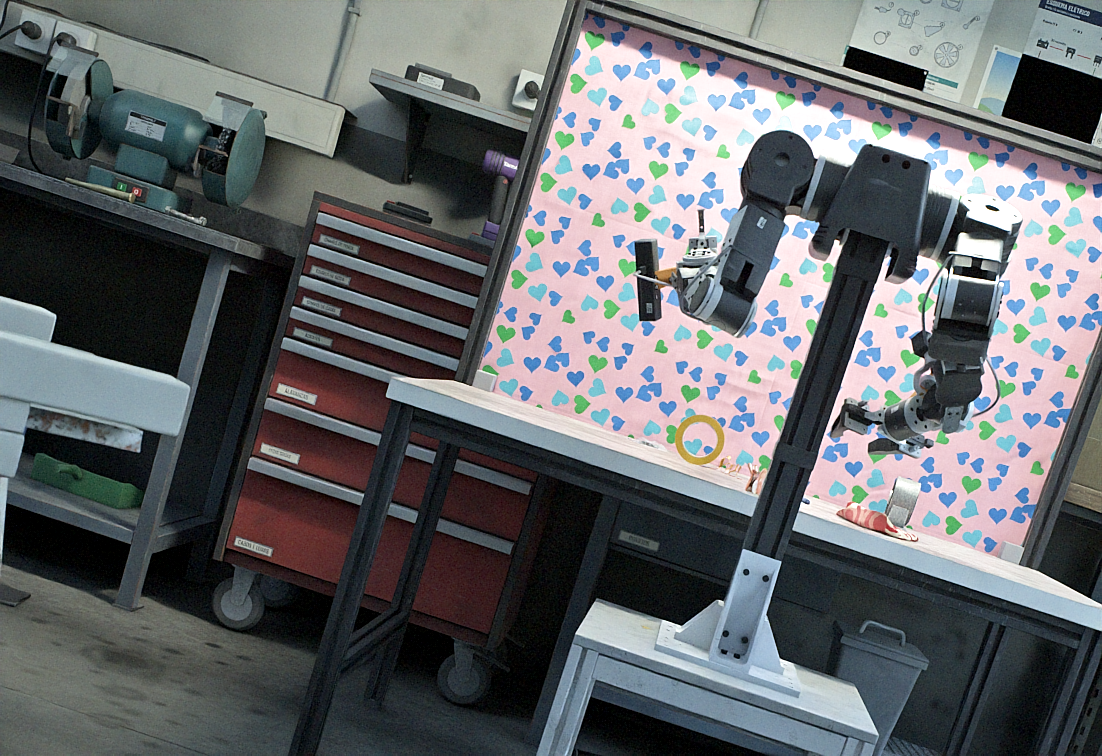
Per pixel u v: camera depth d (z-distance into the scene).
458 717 3.569
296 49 3.943
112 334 4.078
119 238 4.043
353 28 3.908
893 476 3.277
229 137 3.610
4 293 4.086
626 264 3.269
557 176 3.258
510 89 3.915
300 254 3.513
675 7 3.858
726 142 3.218
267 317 3.954
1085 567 3.967
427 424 2.653
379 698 3.389
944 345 2.170
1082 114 3.817
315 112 3.784
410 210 3.615
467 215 3.966
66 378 1.430
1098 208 3.169
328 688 2.721
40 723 2.638
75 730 2.660
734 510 2.606
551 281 3.288
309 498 3.588
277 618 3.967
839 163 2.277
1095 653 2.593
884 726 3.561
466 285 3.494
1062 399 3.225
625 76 3.219
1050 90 3.816
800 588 3.441
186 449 4.105
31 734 2.572
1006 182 3.178
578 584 3.478
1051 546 3.966
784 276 3.243
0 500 1.443
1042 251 3.190
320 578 3.612
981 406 3.241
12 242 4.066
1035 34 3.801
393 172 3.966
